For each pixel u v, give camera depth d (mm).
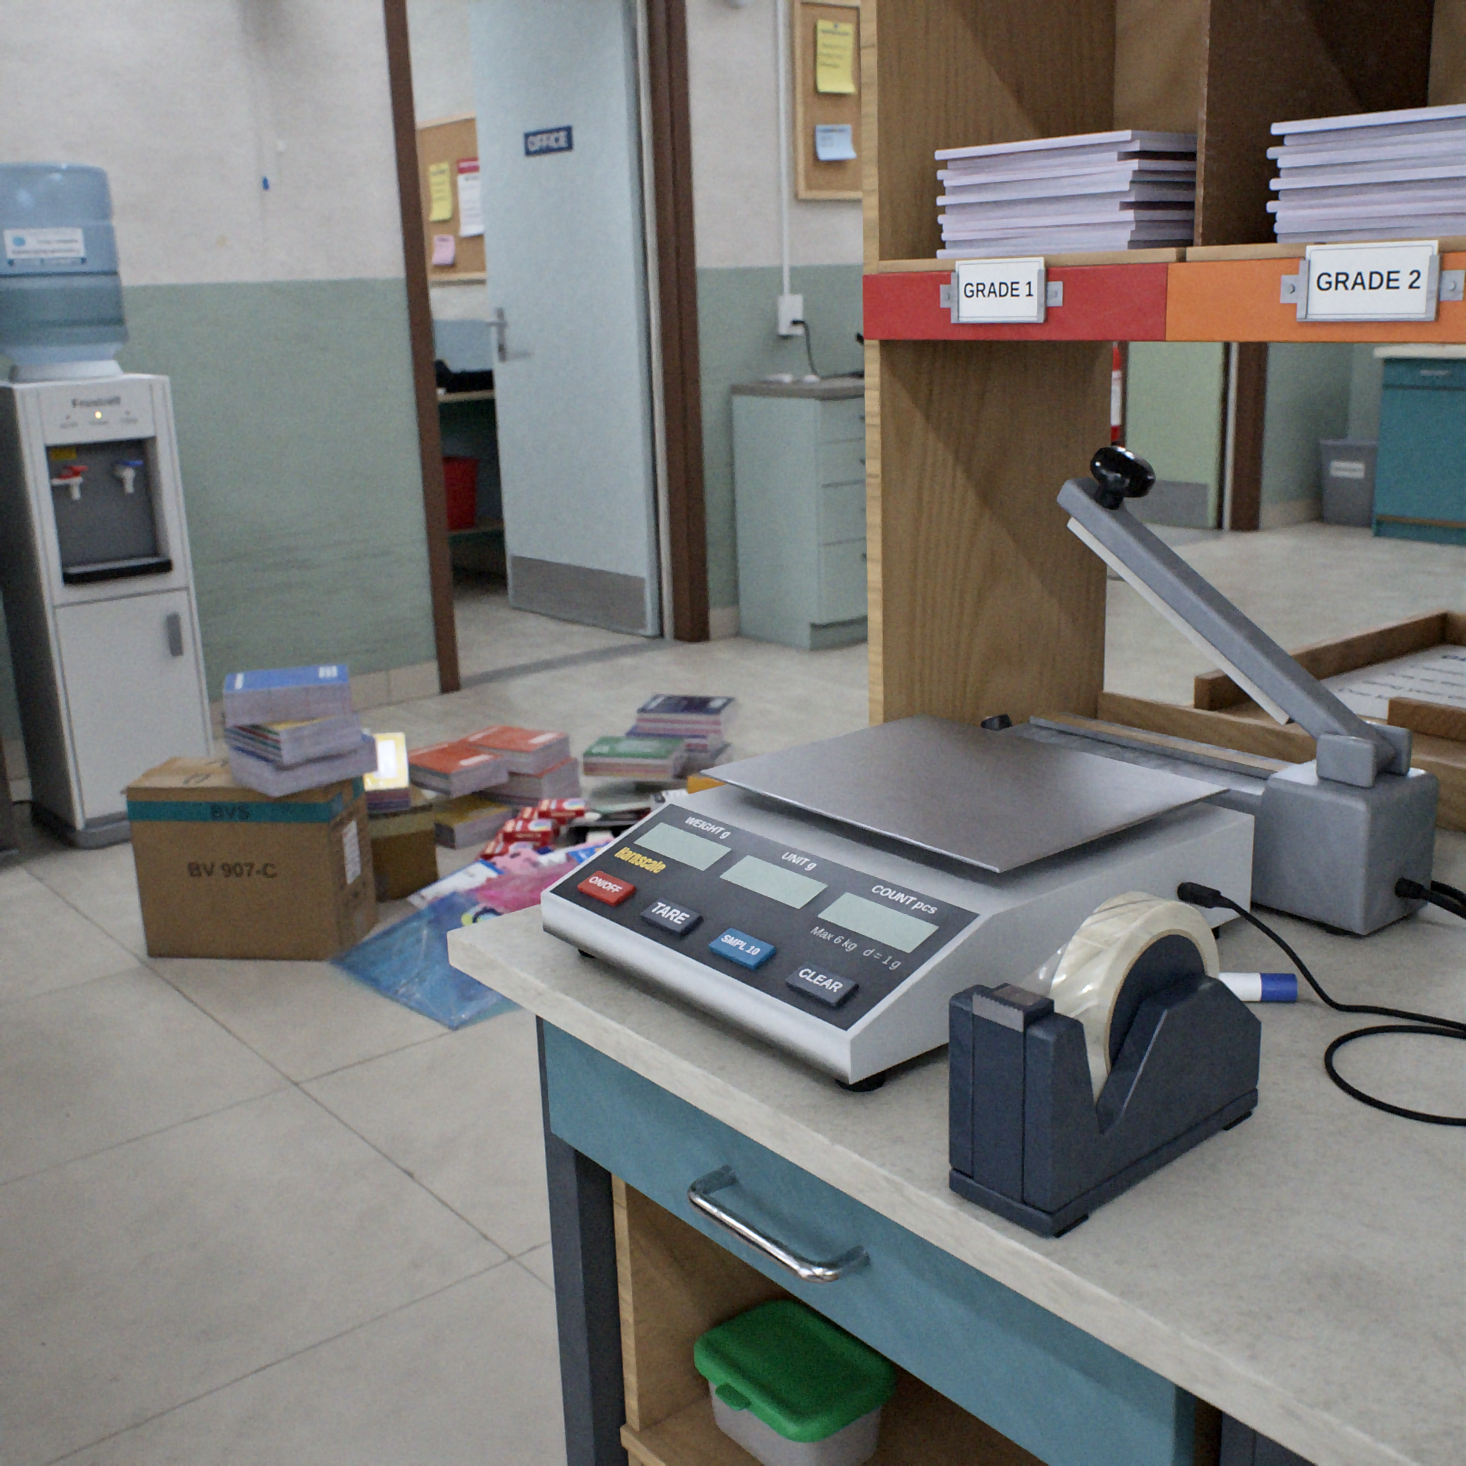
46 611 3376
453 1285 1926
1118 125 1211
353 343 4396
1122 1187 686
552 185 5306
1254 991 858
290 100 4170
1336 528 7110
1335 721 947
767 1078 801
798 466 5012
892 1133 745
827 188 5287
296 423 4338
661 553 5288
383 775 3086
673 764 3688
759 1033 809
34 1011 2714
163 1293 1930
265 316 4233
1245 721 1224
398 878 3143
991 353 1180
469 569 6856
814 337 5386
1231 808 979
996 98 1137
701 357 5117
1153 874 880
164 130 3993
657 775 3665
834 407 4925
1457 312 790
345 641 4541
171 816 2837
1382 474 6744
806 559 5066
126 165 3953
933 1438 1075
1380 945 930
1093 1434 687
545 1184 2135
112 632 3464
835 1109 768
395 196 4393
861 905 841
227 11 4034
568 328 5392
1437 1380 569
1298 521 7303
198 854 2850
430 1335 1835
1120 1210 678
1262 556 6498
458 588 6428
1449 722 1274
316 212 4266
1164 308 917
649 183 4988
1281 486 7187
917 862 876
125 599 3468
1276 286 861
